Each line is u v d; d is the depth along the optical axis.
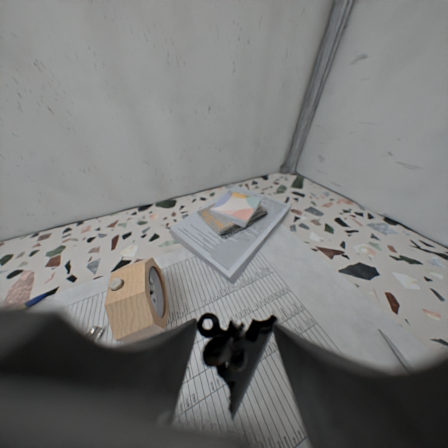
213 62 0.345
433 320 0.228
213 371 0.200
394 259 0.307
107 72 0.293
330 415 0.051
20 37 0.241
